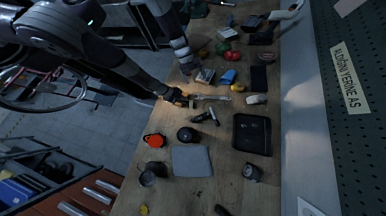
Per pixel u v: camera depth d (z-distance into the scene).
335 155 0.268
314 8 0.449
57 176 1.302
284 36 0.631
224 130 0.515
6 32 0.166
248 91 0.568
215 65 0.669
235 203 0.409
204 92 0.612
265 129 0.482
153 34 1.934
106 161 1.387
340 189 0.245
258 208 0.393
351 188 0.231
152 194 0.468
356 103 0.257
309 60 0.433
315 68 0.400
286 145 0.431
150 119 0.608
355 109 0.256
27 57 0.312
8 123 1.993
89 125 1.650
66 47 0.177
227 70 0.640
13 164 1.076
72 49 0.183
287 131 0.443
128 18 1.368
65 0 0.372
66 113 1.830
